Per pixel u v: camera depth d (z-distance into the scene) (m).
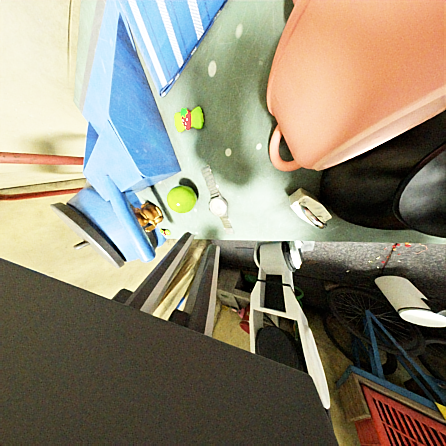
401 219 0.075
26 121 0.253
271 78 0.072
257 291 0.405
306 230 0.166
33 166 0.400
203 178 0.199
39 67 0.183
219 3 0.093
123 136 0.130
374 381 0.631
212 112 0.140
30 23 0.145
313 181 0.131
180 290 1.169
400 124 0.055
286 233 0.183
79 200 0.368
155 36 0.121
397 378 0.902
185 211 0.200
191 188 0.205
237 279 1.630
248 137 0.137
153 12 0.113
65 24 0.155
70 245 0.587
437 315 0.640
